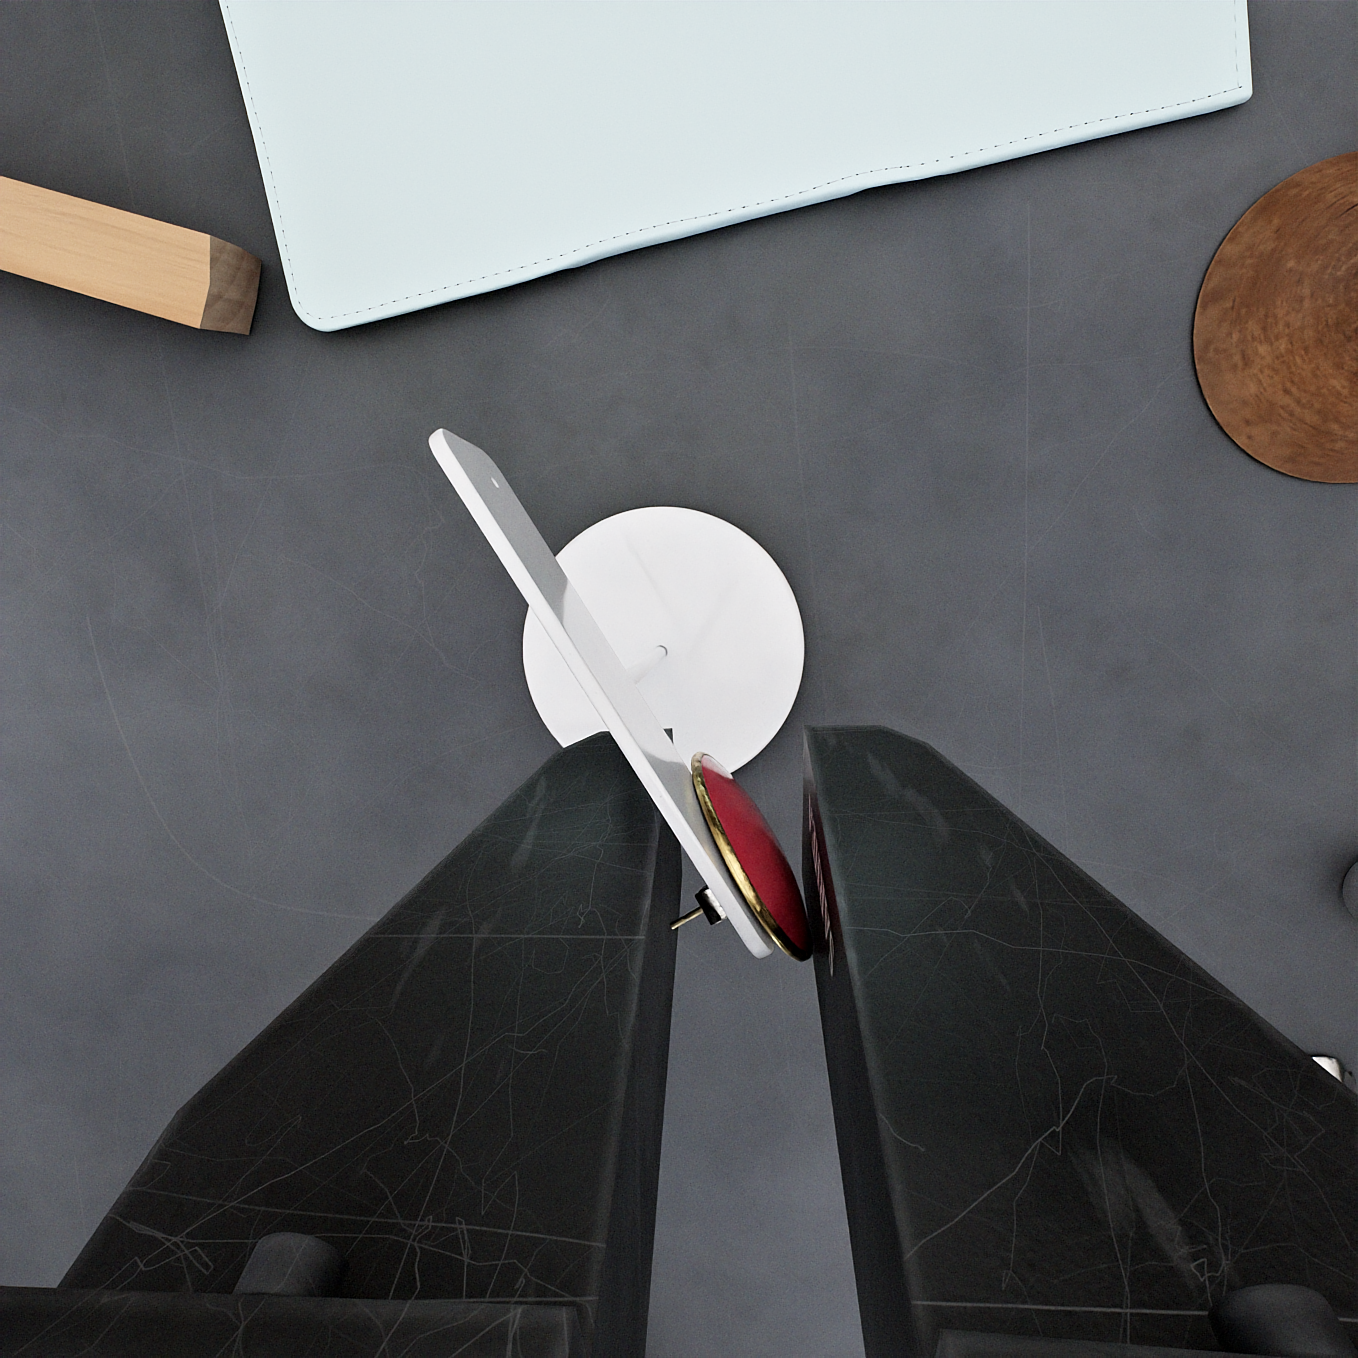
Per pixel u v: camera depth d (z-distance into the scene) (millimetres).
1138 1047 56
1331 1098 52
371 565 169
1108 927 67
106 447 171
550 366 160
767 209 148
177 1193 52
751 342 156
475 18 146
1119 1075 54
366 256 155
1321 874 159
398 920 74
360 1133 55
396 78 149
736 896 79
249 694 176
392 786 175
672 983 94
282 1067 60
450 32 147
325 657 173
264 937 183
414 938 72
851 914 70
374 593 170
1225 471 151
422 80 148
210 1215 50
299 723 175
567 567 160
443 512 166
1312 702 155
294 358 165
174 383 168
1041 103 142
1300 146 143
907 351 153
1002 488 155
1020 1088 54
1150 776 160
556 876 78
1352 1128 50
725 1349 187
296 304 157
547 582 80
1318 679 154
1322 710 155
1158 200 146
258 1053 62
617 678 85
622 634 161
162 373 168
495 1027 62
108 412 170
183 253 147
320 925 182
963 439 155
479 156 150
